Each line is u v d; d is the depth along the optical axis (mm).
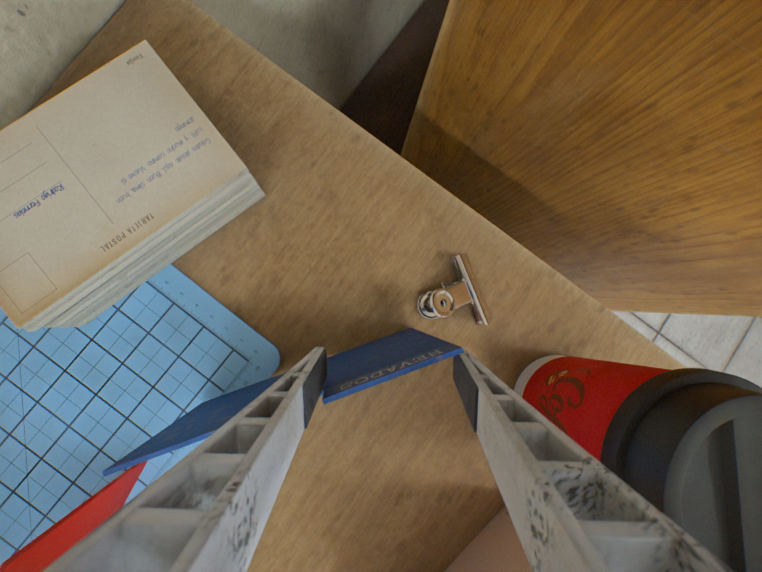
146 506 61
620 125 264
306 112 241
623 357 248
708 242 309
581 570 50
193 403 223
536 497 65
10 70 209
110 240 181
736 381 139
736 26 177
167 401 222
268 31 380
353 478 230
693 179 265
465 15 265
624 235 373
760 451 123
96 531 55
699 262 338
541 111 299
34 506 213
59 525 151
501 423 86
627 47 215
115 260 181
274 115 239
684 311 427
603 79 242
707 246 314
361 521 228
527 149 351
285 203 237
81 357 220
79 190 182
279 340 231
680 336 1218
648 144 263
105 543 54
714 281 348
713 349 1224
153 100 188
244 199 219
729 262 314
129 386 221
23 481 213
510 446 79
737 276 323
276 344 231
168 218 184
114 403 220
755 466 122
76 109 185
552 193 387
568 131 300
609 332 248
